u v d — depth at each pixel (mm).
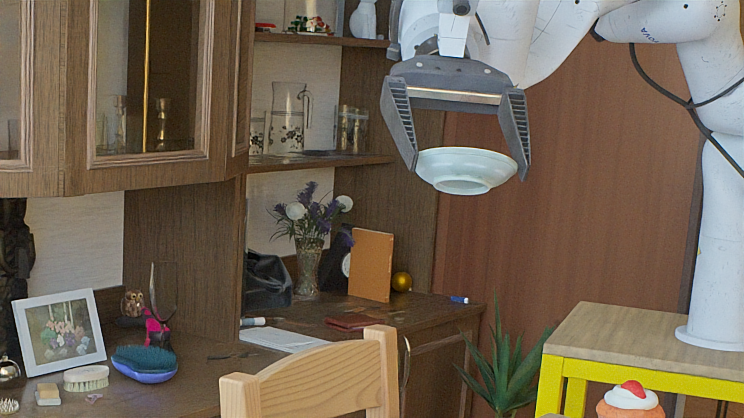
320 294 3335
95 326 2546
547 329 3060
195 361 2587
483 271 3324
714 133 1656
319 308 3156
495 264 3296
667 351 1653
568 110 3066
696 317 1708
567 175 3107
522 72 1281
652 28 1455
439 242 3394
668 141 2915
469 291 3365
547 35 1334
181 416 2211
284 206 3156
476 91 1142
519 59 1261
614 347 1662
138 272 2896
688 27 1423
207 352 2666
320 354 1315
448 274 3397
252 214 3267
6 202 2473
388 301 3271
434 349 3165
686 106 1605
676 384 1608
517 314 3285
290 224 3193
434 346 3157
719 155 1634
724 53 1497
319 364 1315
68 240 2769
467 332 3277
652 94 2915
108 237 2866
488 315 3343
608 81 2980
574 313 1873
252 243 3296
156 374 2353
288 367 1259
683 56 1529
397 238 3428
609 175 3033
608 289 3101
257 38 2608
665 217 2962
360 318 2956
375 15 3253
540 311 3239
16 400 2265
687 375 1600
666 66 2876
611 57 2961
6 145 2565
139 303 2851
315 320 3016
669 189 2940
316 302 3228
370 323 2918
